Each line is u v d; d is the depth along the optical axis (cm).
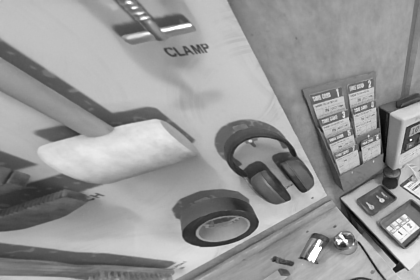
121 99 19.1
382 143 59.6
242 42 21.9
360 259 59.4
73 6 14.4
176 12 17.6
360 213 68.5
